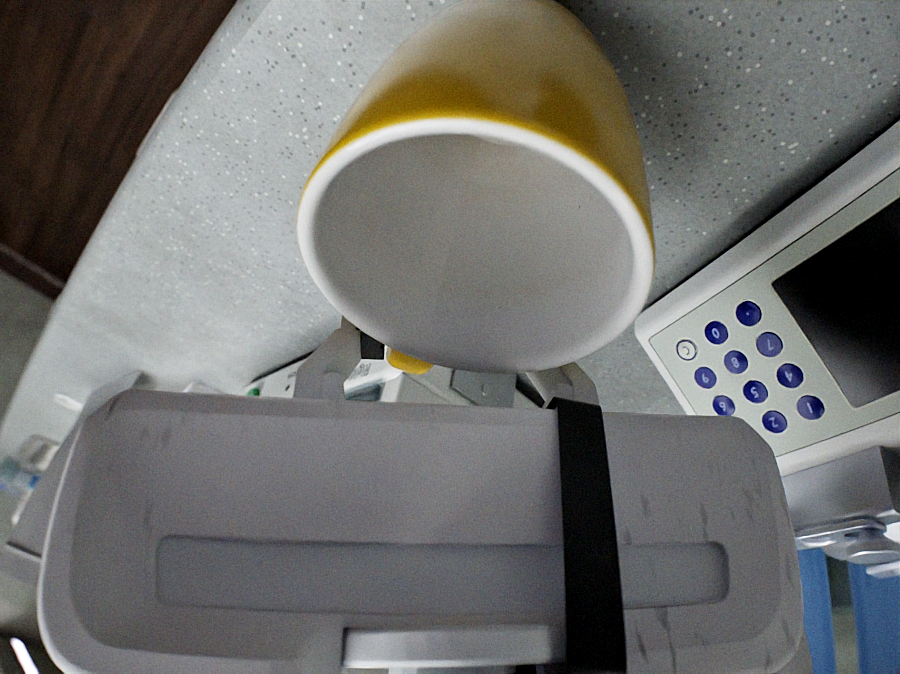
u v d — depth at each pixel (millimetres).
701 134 188
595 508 122
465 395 307
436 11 169
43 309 2072
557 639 103
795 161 187
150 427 123
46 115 1338
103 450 117
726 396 237
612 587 109
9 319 1957
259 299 341
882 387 181
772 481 139
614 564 113
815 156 183
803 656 125
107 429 120
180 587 107
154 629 96
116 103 1276
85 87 1240
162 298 364
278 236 284
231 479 120
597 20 161
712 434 145
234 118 221
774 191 201
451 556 119
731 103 175
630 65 172
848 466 201
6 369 1909
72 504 107
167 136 236
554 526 124
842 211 174
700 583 123
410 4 168
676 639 112
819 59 153
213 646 93
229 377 459
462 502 124
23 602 1737
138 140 1378
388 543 117
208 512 115
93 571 100
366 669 213
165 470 118
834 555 232
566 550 114
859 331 182
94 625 92
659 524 128
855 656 385
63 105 1300
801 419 211
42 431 816
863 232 171
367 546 118
